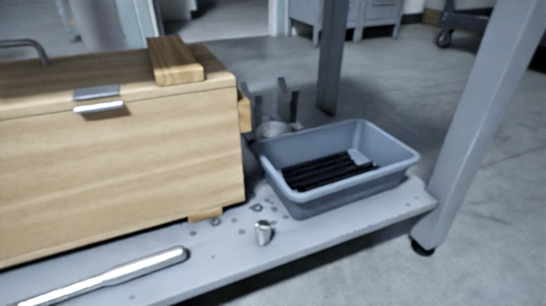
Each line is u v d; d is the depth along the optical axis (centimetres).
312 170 63.1
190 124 41.6
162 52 44.8
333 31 77.0
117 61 47.2
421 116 122.1
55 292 38.7
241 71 171.4
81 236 44.2
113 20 83.3
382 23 225.1
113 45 85.3
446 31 204.9
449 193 53.7
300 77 162.5
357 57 194.9
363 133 67.6
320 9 200.1
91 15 79.3
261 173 63.3
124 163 40.9
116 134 38.4
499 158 96.3
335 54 80.8
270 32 246.9
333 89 86.7
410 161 53.7
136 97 37.0
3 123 33.0
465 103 47.1
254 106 69.8
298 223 51.4
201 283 41.9
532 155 97.7
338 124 66.0
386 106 130.4
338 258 64.4
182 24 293.1
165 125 40.3
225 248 47.0
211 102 41.2
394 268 62.3
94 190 41.2
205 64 45.7
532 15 37.1
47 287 41.5
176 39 51.9
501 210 76.5
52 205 40.0
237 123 44.5
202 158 45.3
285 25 244.1
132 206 44.9
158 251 46.6
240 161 48.4
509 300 56.4
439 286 58.9
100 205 42.8
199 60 47.5
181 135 42.0
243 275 44.3
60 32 263.7
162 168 43.5
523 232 70.3
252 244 47.6
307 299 56.7
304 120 84.0
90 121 36.4
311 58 193.2
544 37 151.9
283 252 46.3
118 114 37.2
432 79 159.2
